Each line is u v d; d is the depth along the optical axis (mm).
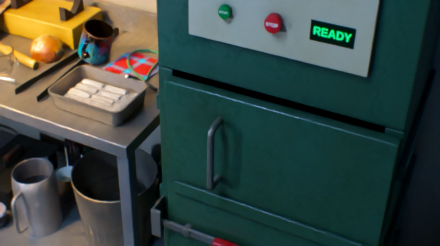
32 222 2032
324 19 1159
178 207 1552
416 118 1399
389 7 1104
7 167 2212
